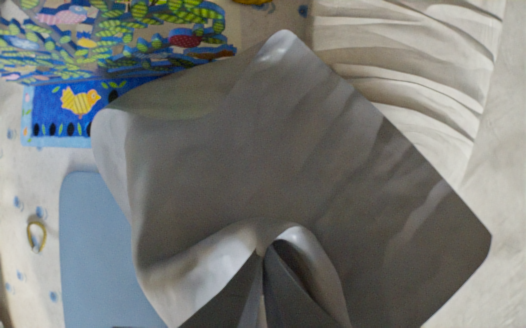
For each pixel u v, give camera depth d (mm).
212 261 123
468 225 102
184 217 167
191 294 123
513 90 182
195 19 109
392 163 129
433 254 107
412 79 140
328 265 113
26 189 222
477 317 176
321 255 113
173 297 126
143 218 153
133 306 208
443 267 103
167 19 108
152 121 174
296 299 78
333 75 158
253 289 89
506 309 174
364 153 139
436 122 137
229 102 187
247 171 175
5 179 224
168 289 128
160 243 162
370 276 122
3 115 227
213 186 173
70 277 212
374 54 148
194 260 124
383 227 125
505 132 182
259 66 179
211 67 140
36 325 216
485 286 177
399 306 109
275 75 181
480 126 184
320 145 157
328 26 165
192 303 123
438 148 137
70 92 199
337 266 136
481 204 181
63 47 127
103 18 102
